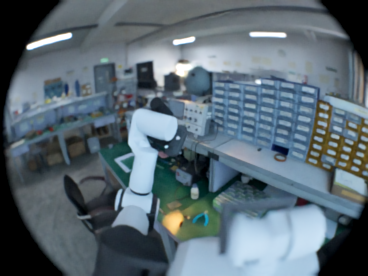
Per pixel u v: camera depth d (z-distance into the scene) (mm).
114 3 2160
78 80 5741
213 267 191
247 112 1003
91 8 2248
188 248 230
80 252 1204
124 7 2066
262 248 132
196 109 1114
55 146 3046
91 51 5701
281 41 4928
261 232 141
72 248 1216
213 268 189
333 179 564
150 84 6833
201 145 1081
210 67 7831
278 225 143
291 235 128
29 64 3761
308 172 711
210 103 1320
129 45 6826
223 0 2736
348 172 578
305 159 797
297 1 1394
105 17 2589
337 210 492
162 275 194
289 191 699
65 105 2921
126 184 1222
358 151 562
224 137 1157
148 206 467
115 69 6780
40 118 2694
